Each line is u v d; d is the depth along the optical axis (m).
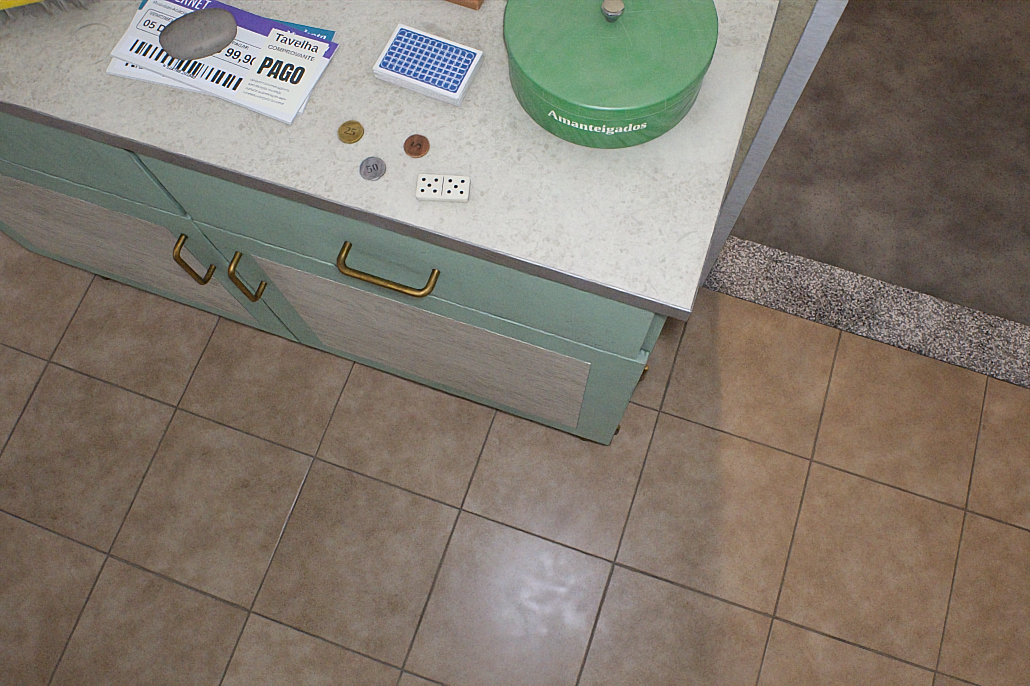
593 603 1.427
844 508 1.469
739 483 1.488
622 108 0.672
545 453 1.514
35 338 1.608
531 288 0.786
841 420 1.521
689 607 1.420
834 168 1.692
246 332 1.602
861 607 1.413
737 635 1.403
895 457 1.496
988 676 1.371
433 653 1.405
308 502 1.493
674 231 0.708
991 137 1.709
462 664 1.398
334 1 0.796
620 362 0.907
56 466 1.524
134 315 1.619
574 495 1.488
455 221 0.716
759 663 1.388
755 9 0.782
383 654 1.406
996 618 1.401
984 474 1.482
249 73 0.765
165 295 1.425
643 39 0.691
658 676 1.385
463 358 1.121
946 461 1.491
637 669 1.390
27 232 1.325
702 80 0.723
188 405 1.557
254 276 1.096
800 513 1.468
